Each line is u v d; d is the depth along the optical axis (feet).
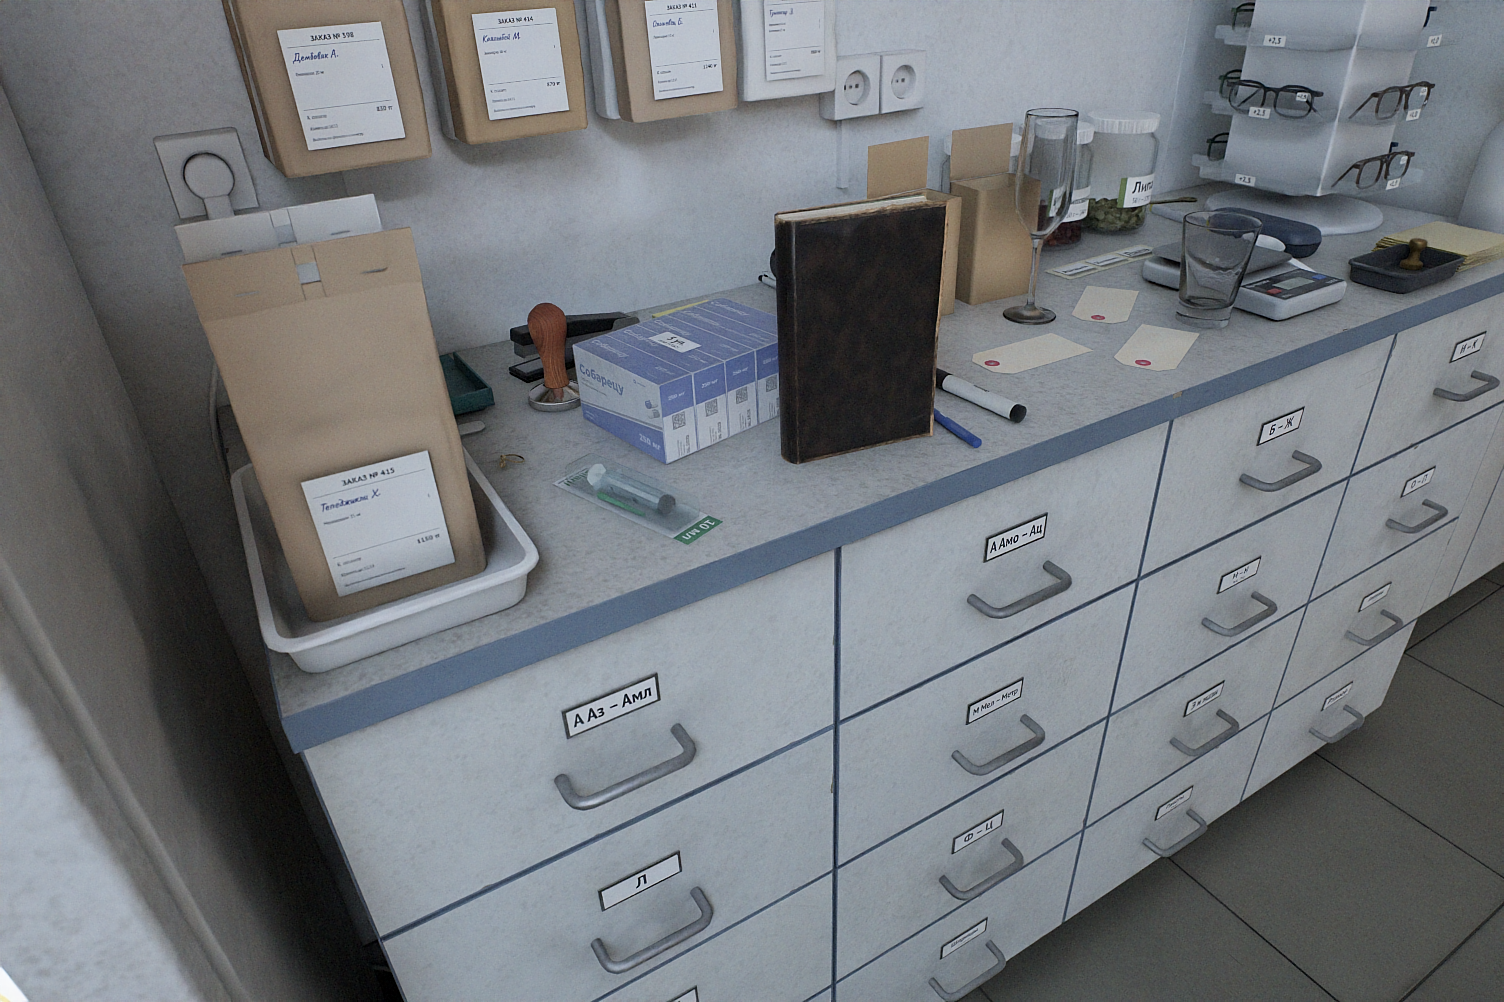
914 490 2.406
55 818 1.152
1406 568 4.654
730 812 2.670
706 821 2.632
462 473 2.004
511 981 2.500
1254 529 3.595
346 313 1.790
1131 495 3.037
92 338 2.428
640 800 2.452
